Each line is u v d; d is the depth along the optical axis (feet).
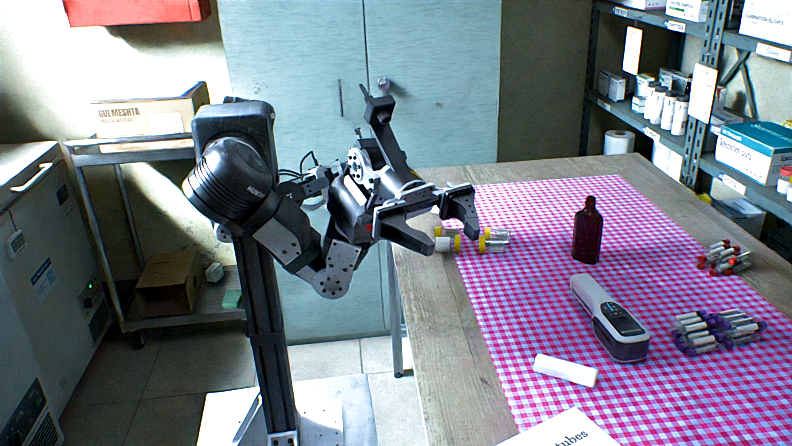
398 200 2.600
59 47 7.455
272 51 6.345
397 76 6.621
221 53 7.724
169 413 6.979
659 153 8.194
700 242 4.721
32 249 6.563
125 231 8.579
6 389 5.515
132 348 8.118
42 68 7.532
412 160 7.059
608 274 4.339
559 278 4.315
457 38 6.528
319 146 6.846
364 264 7.567
